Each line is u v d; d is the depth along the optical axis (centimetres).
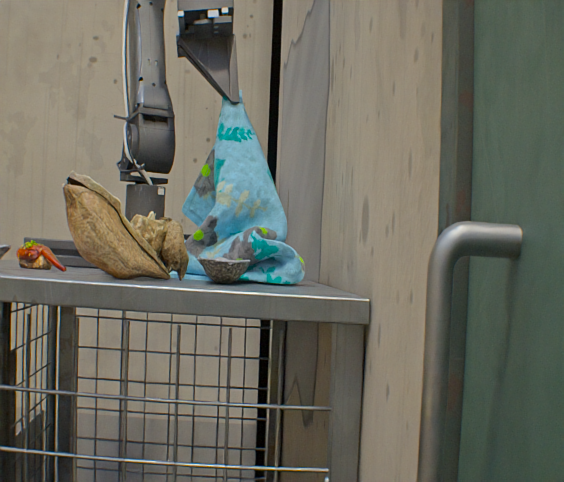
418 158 57.8
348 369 74.5
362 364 74.7
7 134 236.0
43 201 236.8
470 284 46.4
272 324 155.4
